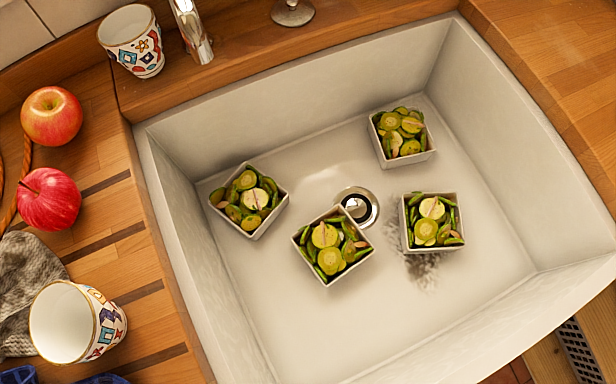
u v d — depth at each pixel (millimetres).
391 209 677
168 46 492
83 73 479
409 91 751
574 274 459
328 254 584
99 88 467
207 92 503
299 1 511
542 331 381
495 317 501
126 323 343
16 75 416
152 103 467
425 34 584
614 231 425
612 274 403
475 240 653
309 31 496
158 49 432
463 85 629
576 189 464
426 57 654
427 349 534
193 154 607
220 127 575
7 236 359
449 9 561
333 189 692
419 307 610
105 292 364
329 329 598
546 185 525
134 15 421
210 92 508
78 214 397
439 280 627
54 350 272
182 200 540
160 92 461
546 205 542
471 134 672
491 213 672
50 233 388
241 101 540
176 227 444
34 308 271
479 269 632
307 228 604
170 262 418
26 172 410
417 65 668
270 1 522
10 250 346
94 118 448
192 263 441
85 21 420
